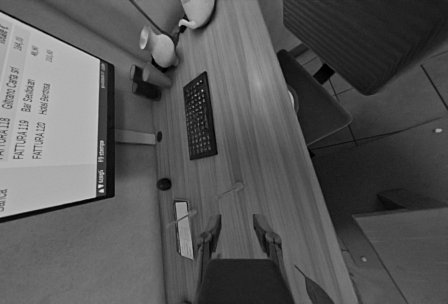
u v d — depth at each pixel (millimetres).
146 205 535
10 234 287
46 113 295
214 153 362
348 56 263
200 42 442
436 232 155
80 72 366
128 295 420
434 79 547
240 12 340
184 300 427
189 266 419
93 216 400
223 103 362
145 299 453
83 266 359
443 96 532
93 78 389
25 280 287
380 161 621
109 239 417
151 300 466
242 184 307
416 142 560
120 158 501
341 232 695
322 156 773
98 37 550
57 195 278
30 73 290
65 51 351
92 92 378
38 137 277
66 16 475
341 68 297
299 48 824
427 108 554
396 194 553
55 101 311
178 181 484
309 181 226
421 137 553
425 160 544
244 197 305
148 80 482
